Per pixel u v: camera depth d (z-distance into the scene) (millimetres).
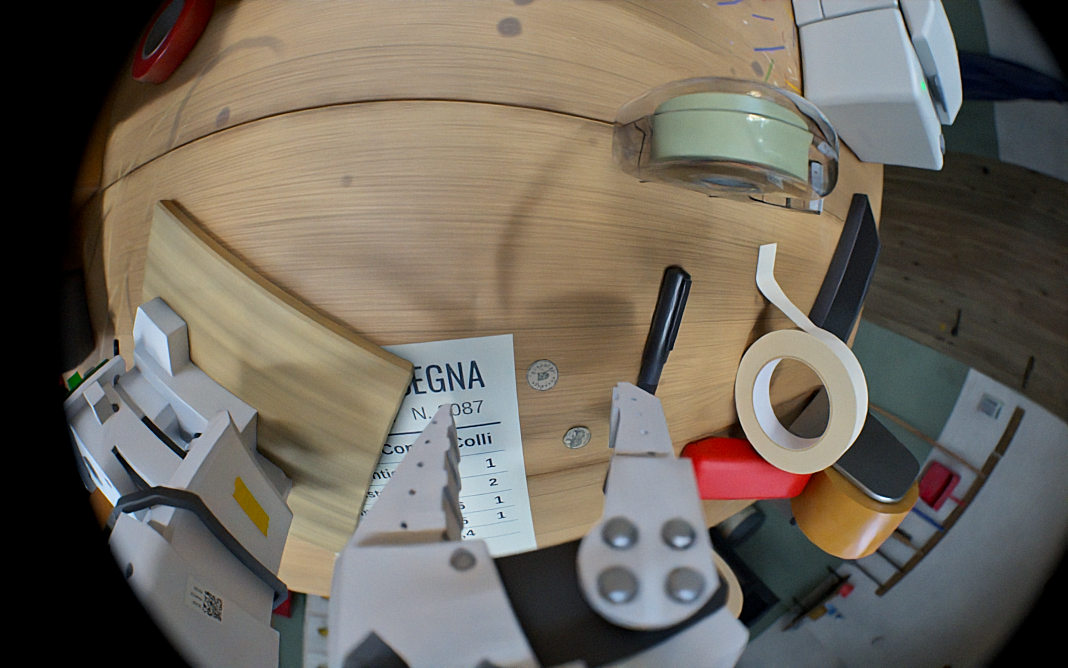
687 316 156
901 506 104
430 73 77
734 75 121
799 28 124
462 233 103
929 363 923
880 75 82
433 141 87
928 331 939
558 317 128
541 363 130
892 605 626
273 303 70
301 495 90
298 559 104
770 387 219
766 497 176
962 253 715
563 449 153
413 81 76
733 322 173
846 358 120
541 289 121
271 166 62
